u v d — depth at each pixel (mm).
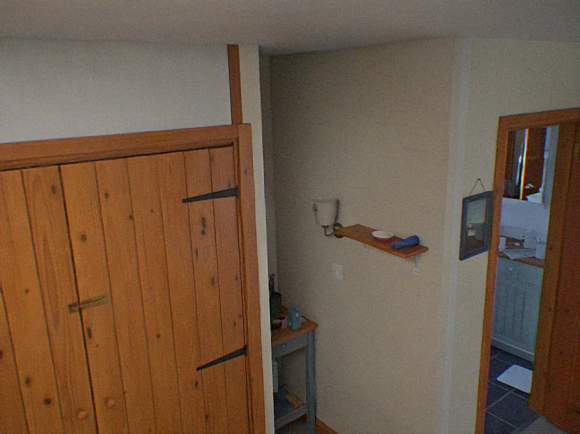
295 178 3052
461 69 2110
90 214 1851
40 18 1186
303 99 2862
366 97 2482
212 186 2145
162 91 1941
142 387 2118
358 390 2938
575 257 3029
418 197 2337
